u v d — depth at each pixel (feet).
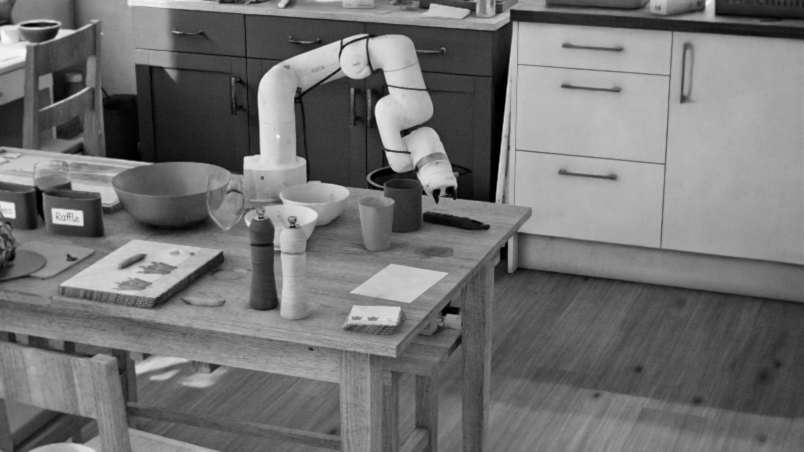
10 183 10.679
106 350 14.771
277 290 9.422
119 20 19.918
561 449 12.723
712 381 14.034
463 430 11.422
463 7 17.320
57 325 9.625
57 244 10.231
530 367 14.346
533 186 16.391
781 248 15.615
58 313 9.593
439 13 17.100
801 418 13.287
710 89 15.381
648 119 15.707
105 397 7.379
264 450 12.721
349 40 11.079
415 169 10.805
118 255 9.857
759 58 15.112
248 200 11.039
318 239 10.356
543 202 16.405
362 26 17.199
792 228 15.510
